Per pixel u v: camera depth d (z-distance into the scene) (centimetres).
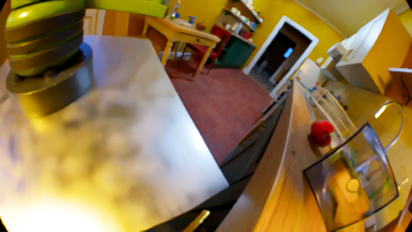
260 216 5.2
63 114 10.9
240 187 22.0
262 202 6.3
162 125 18.7
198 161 17.3
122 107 17.1
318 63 193.4
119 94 18.3
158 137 17.0
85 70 13.5
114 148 12.8
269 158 12.1
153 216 10.0
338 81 135.6
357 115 58.5
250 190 9.2
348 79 88.4
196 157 17.7
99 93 16.3
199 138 20.3
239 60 323.3
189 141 19.0
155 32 153.5
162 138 17.2
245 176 25.8
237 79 302.8
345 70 79.8
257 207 6.2
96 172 9.9
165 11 16.9
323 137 14.8
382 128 27.7
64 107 11.4
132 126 16.0
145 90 21.8
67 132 10.2
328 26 186.5
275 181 7.4
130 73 22.9
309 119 26.2
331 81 165.0
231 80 277.6
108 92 17.4
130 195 10.4
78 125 11.6
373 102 43.5
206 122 147.0
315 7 175.8
